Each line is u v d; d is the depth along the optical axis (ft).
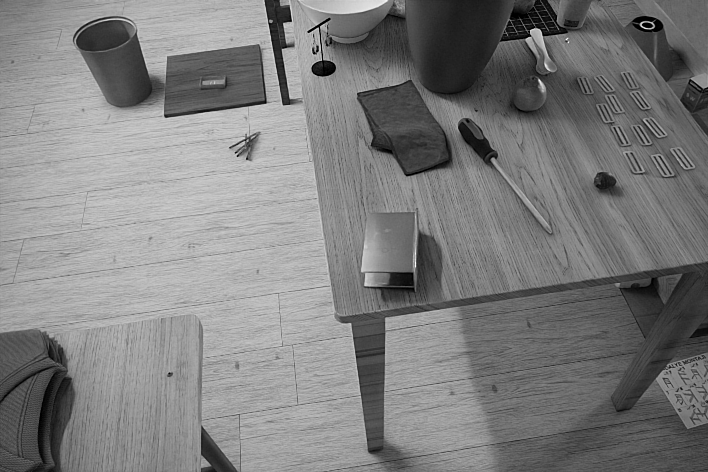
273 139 7.926
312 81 4.650
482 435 5.362
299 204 7.189
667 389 5.543
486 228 3.666
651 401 5.482
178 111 8.286
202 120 8.235
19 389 2.922
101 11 10.115
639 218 3.658
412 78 4.614
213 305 6.355
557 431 5.353
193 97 8.463
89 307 6.414
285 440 5.419
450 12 3.904
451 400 5.579
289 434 5.452
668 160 3.948
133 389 3.080
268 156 7.730
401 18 5.133
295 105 8.339
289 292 6.411
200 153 7.826
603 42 4.784
